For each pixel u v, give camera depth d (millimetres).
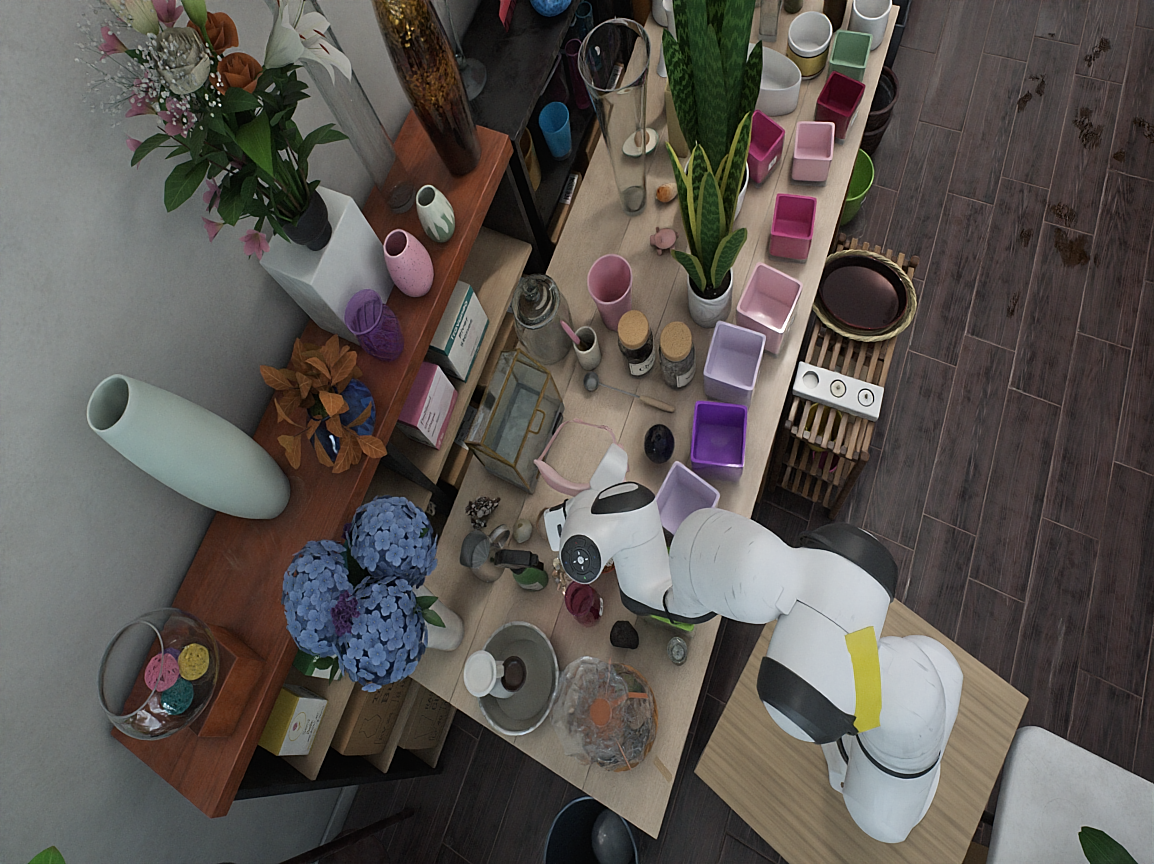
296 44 913
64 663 1134
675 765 1375
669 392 1622
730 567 793
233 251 1232
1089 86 2470
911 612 1342
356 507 1317
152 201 1066
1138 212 2295
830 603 755
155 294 1112
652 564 1083
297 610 1077
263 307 1332
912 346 2308
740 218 1728
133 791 1348
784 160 1754
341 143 1410
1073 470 2092
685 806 2021
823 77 1808
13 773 1101
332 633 1100
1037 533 2060
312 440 1259
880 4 1778
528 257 1779
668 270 1723
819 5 1882
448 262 1411
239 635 1248
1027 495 2096
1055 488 2086
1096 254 2280
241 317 1288
